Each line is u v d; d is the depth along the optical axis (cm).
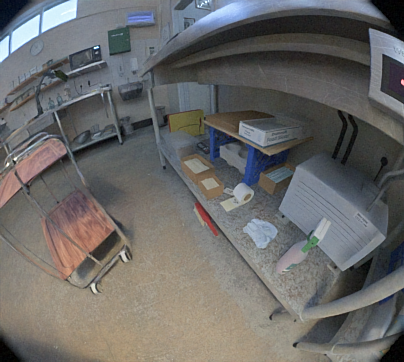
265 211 56.8
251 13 9.0
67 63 115.7
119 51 144.5
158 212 96.6
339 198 29.6
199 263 68.6
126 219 92.2
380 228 17.9
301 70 26.1
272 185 61.3
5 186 25.8
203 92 219.3
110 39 122.9
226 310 49.0
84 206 75.4
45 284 45.1
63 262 45.3
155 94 232.8
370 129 32.9
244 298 52.6
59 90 135.3
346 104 20.0
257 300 50.8
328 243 34.8
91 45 119.8
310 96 28.2
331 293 42.3
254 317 44.6
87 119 194.8
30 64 67.6
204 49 35.8
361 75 12.4
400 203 23.1
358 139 40.9
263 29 15.4
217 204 61.6
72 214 69.9
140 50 167.8
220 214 57.4
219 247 75.2
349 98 18.5
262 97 85.7
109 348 29.3
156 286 58.9
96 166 154.5
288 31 13.3
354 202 26.5
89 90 166.5
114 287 56.1
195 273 64.5
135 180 126.4
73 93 154.2
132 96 196.4
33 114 124.0
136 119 243.9
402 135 8.5
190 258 71.0
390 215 29.1
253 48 24.6
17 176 19.3
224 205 60.9
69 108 164.7
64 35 76.8
